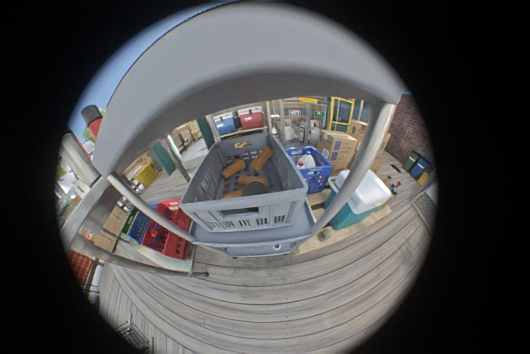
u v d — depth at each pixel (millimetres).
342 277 340
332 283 346
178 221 689
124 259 133
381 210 386
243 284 515
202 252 730
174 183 1668
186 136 3849
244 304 406
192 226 339
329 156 592
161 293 426
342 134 518
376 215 392
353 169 84
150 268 217
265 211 223
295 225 285
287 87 66
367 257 325
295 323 237
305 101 930
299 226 279
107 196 306
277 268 554
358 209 287
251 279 534
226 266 651
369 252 338
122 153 51
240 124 1737
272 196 174
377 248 311
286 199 180
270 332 226
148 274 546
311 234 232
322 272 431
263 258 629
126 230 606
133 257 677
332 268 419
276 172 450
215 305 407
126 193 109
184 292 470
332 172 701
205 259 683
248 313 353
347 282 297
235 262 642
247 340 196
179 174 1875
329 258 477
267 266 582
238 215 233
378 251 291
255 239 285
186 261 476
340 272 372
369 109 386
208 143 1580
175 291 466
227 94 71
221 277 568
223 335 227
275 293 431
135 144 66
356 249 416
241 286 506
